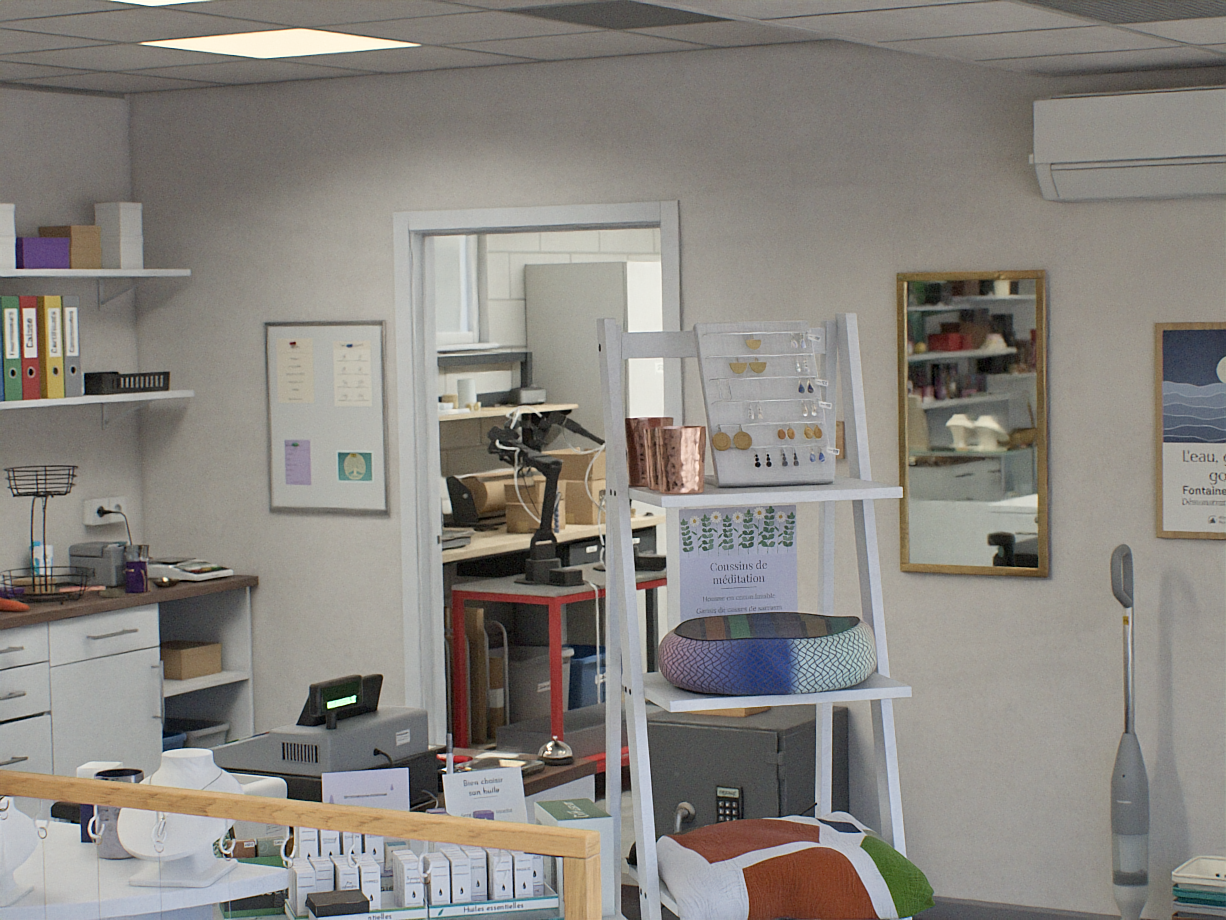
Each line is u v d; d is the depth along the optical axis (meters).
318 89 8.109
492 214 7.793
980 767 7.108
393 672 8.111
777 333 4.208
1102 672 6.908
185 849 3.841
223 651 8.421
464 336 10.381
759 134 7.326
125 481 8.524
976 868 7.134
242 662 8.383
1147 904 6.887
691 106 7.433
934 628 7.151
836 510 7.281
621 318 10.465
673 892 3.961
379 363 8.047
